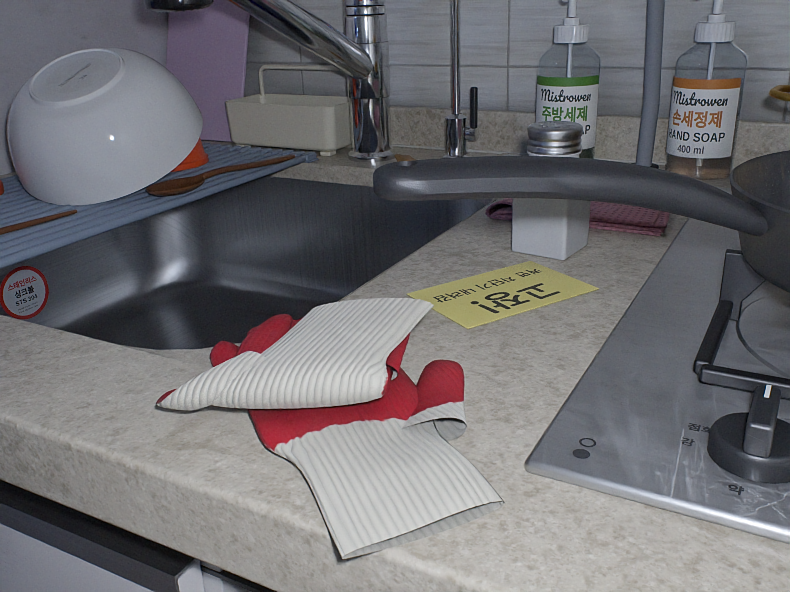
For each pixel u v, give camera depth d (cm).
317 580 31.3
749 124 79.3
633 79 84.7
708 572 27.1
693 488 30.4
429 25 94.0
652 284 50.5
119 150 72.2
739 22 78.0
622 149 86.3
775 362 39.6
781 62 77.4
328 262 95.8
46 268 91.4
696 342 42.3
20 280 88.6
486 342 44.9
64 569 44.5
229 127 101.5
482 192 34.7
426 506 29.8
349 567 30.0
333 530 29.3
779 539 28.2
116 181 73.3
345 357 35.1
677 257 55.1
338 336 37.2
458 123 88.4
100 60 75.9
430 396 37.9
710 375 36.9
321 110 93.2
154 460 34.8
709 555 27.9
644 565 27.5
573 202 56.3
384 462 32.2
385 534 28.8
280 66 102.9
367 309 39.9
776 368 39.0
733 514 28.9
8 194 79.6
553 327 46.5
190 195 76.6
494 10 89.5
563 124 56.4
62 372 43.4
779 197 46.1
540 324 46.9
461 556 28.3
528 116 90.2
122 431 37.3
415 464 31.9
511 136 92.1
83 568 43.4
